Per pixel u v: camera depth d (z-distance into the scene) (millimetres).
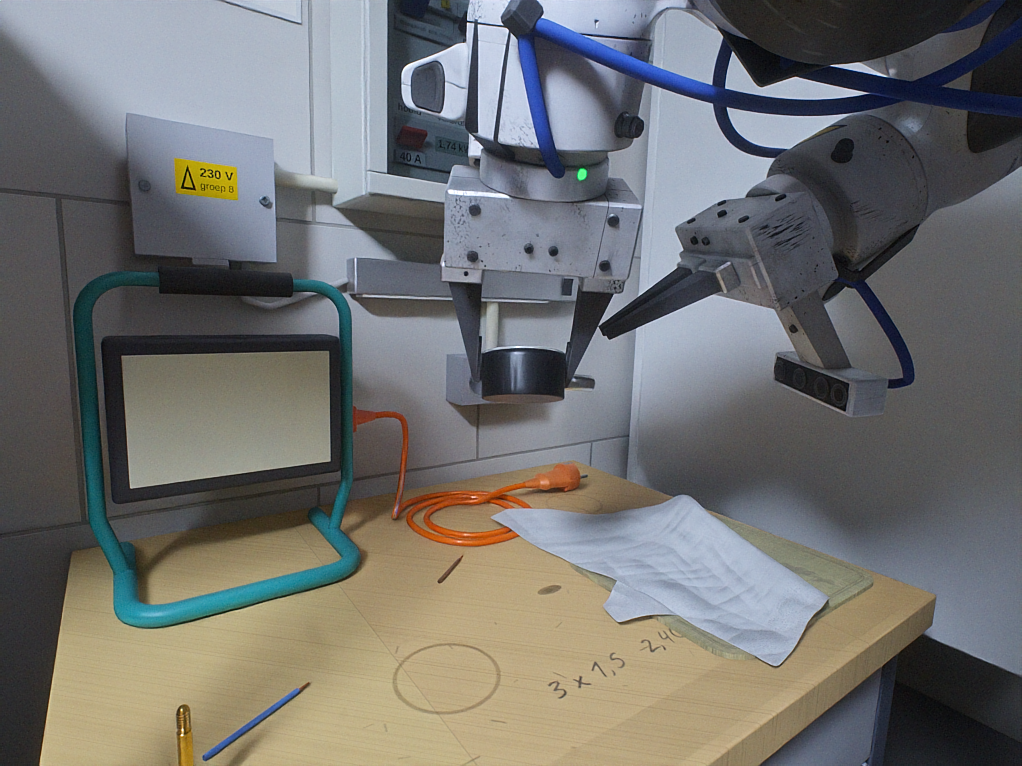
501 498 685
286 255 602
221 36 541
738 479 767
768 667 381
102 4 487
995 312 534
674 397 848
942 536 579
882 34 162
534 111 238
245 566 497
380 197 557
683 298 355
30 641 518
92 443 426
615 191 303
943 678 1621
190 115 535
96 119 495
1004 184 523
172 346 438
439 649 388
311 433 509
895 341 360
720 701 346
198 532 565
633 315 362
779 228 319
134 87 508
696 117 790
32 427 498
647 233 873
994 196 530
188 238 502
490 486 734
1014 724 1495
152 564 496
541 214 286
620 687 356
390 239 667
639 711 335
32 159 475
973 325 548
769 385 723
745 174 734
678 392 841
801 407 691
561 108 244
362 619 422
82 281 505
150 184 478
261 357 475
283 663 368
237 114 558
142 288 532
